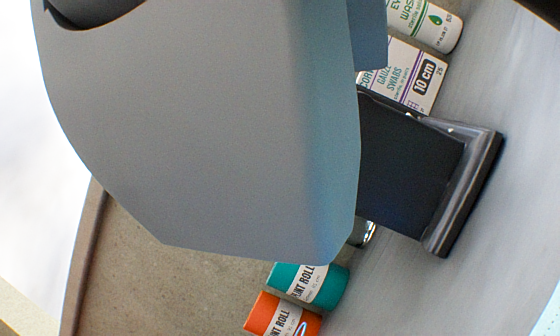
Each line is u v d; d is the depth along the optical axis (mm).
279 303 567
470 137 260
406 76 492
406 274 324
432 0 565
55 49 85
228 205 84
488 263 195
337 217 84
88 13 83
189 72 66
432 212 276
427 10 468
